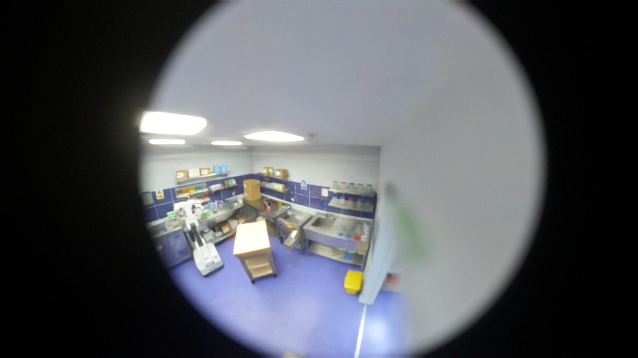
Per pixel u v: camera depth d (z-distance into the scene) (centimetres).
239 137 121.9
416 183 31.5
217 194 218.8
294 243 199.5
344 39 12.7
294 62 17.7
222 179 236.3
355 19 8.9
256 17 6.4
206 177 189.3
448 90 14.0
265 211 249.2
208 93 19.3
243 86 22.0
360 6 6.9
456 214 12.2
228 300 68.8
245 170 315.8
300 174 282.2
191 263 84.2
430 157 23.5
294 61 17.4
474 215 8.6
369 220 243.9
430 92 21.0
